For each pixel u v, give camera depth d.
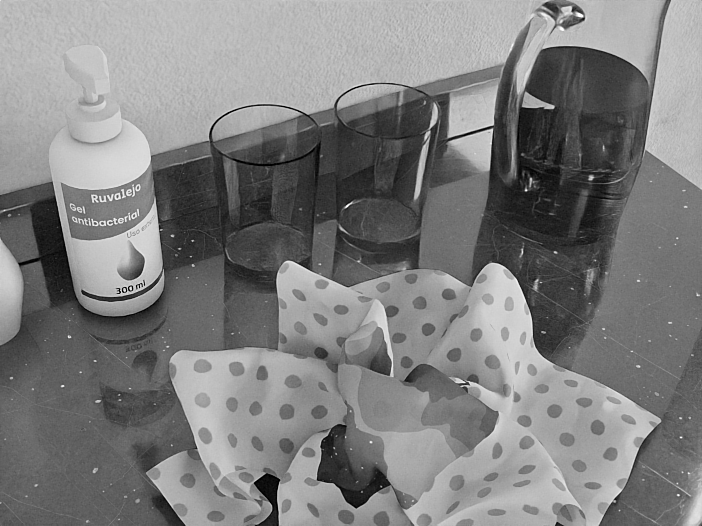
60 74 0.645
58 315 0.653
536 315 0.672
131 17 0.646
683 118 1.040
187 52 0.684
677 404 0.613
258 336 0.645
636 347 0.652
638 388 0.623
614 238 0.743
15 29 0.611
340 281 0.691
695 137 1.074
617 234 0.747
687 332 0.665
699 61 0.995
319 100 0.770
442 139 0.837
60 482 0.549
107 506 0.538
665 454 0.582
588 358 0.642
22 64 0.627
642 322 0.671
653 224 0.758
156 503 0.541
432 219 0.752
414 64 0.799
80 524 0.528
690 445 0.588
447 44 0.804
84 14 0.628
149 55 0.670
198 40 0.682
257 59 0.717
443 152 0.825
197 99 0.711
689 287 0.702
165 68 0.682
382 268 0.704
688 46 0.970
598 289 0.696
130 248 0.617
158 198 0.719
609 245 0.736
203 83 0.706
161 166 0.706
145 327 0.648
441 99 0.807
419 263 0.710
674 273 0.713
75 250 0.618
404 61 0.791
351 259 0.711
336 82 0.768
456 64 0.823
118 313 0.647
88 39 0.640
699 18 0.953
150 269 0.641
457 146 0.833
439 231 0.741
